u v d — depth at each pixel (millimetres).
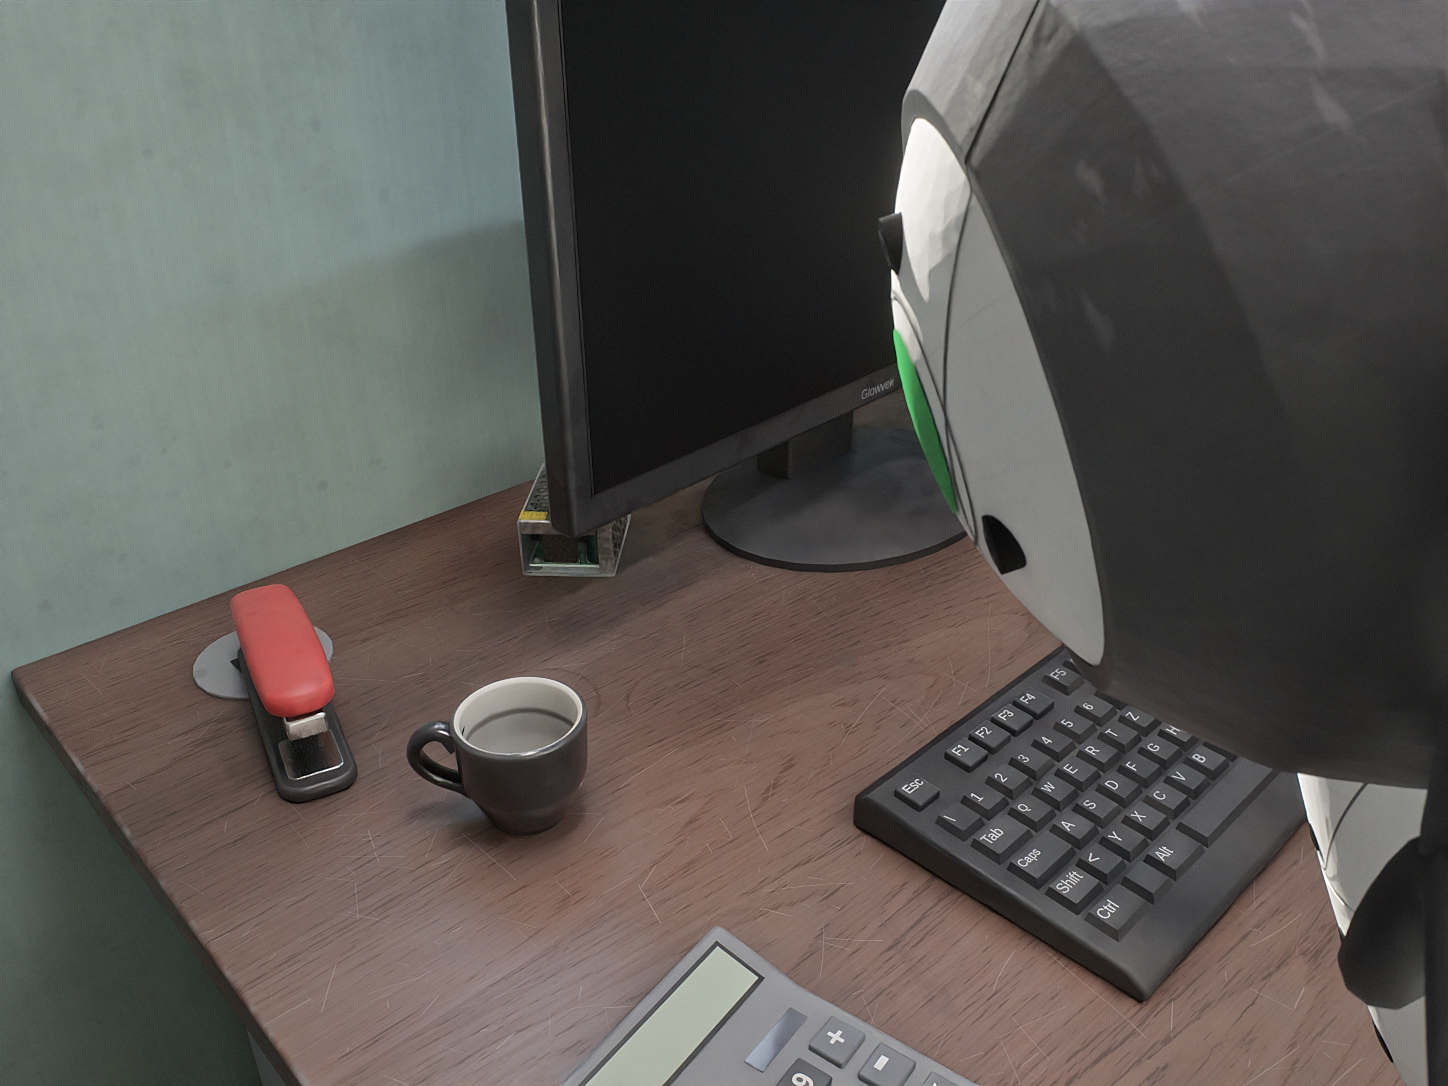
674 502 877
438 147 773
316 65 706
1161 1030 488
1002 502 133
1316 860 567
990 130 119
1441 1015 91
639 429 679
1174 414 106
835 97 702
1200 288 102
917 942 528
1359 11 99
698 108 631
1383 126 95
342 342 777
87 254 661
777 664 705
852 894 552
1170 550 113
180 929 562
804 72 678
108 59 635
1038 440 122
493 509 871
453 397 846
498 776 553
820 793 610
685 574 792
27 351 659
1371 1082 467
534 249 604
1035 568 135
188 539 756
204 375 727
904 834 565
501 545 827
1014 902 530
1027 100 116
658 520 855
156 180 671
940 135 132
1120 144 107
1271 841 565
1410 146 94
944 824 561
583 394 642
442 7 742
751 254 696
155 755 641
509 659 712
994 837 552
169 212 681
